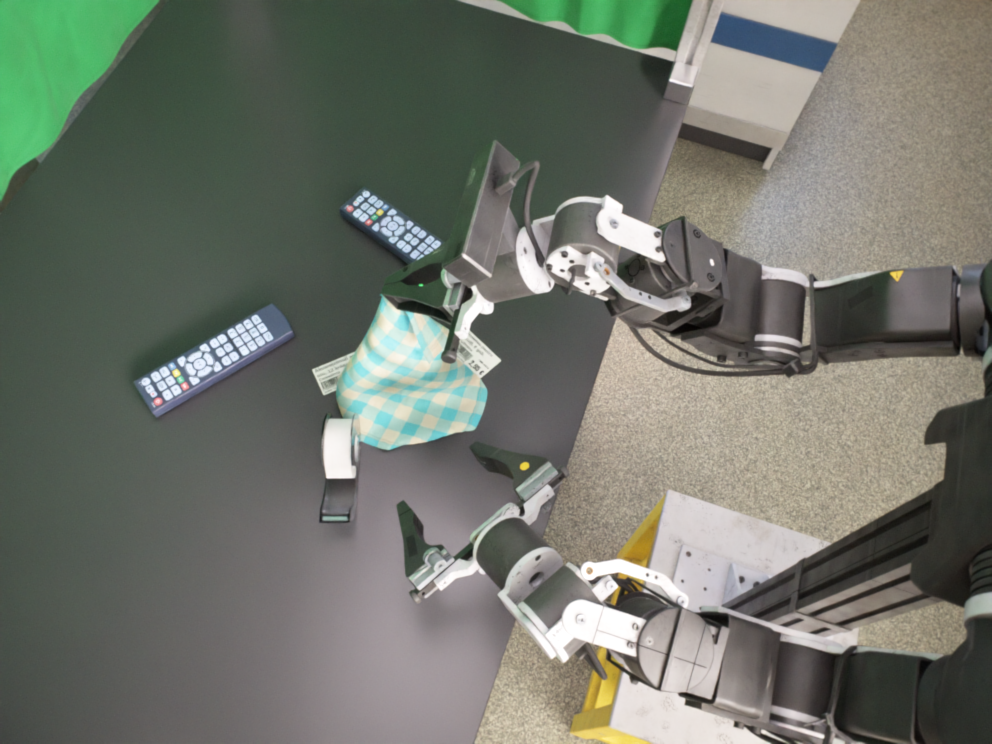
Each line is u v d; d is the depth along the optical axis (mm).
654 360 1881
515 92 1142
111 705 777
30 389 918
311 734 772
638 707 1111
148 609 817
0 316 958
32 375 926
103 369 932
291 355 948
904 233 2066
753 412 1831
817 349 683
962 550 524
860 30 2386
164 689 785
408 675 797
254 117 1105
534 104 1133
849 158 2170
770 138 2020
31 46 1000
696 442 1794
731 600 1121
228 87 1128
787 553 1212
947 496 565
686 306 626
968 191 2133
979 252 2048
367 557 847
